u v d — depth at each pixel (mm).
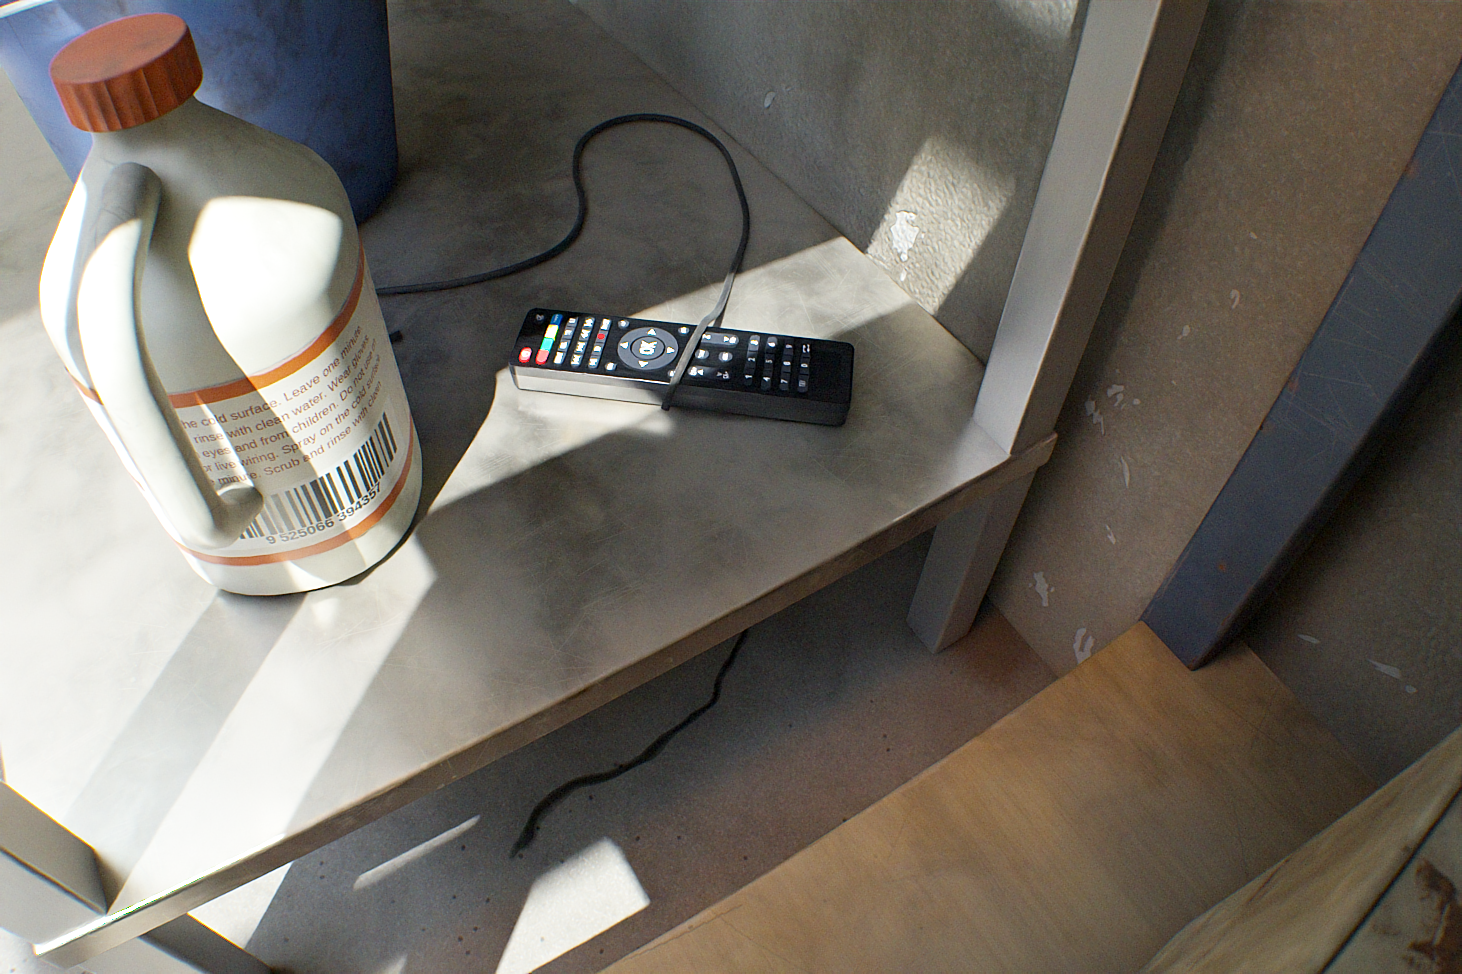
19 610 427
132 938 355
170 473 304
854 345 562
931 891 387
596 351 522
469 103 732
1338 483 344
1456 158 256
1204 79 386
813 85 642
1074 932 375
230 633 426
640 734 632
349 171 588
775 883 389
